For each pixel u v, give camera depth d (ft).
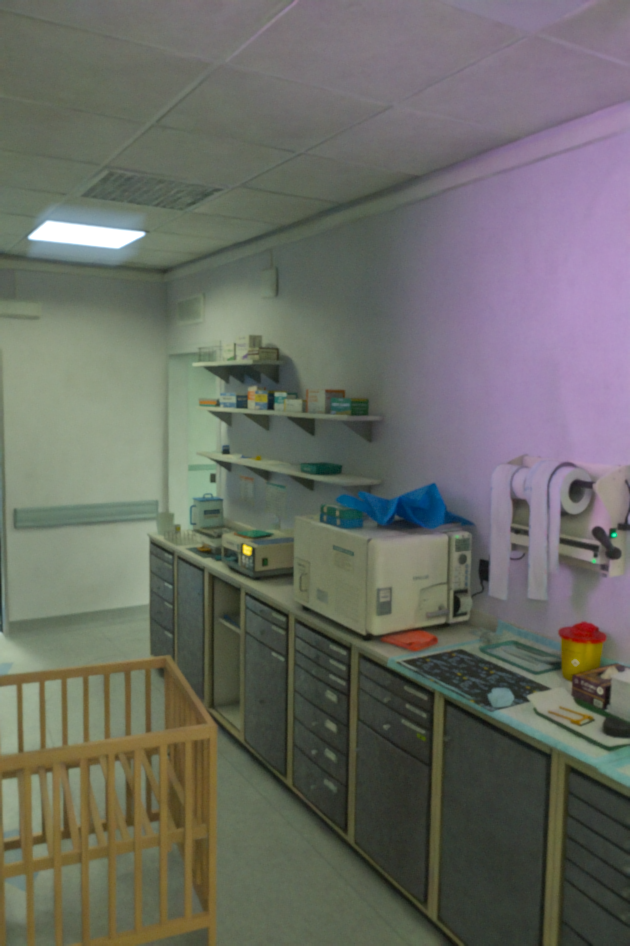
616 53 6.884
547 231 8.984
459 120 8.696
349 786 9.923
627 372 8.121
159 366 20.042
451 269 10.447
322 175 10.923
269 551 12.568
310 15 6.275
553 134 8.857
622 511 8.132
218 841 10.382
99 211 13.373
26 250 17.341
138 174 10.912
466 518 10.368
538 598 8.370
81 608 19.600
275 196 12.149
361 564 9.431
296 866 9.863
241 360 14.557
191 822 7.905
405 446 11.469
